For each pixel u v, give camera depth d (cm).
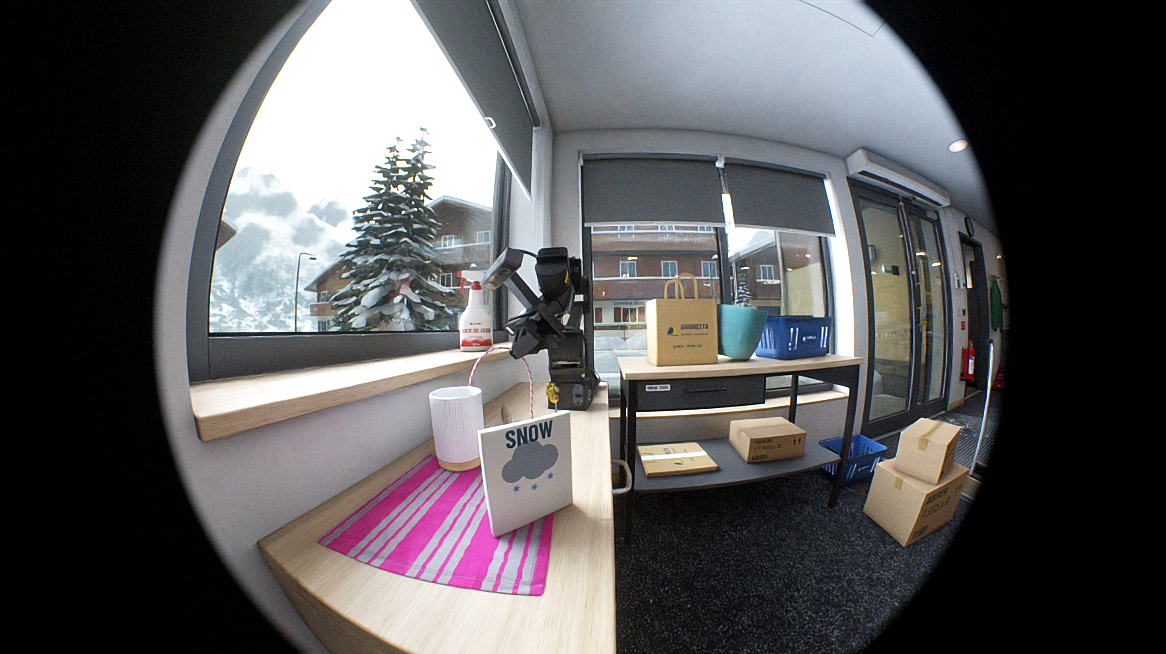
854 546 60.0
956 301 121.9
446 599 12.0
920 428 62.9
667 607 63.3
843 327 151.6
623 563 88.3
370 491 22.9
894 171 115.3
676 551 91.8
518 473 21.3
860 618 28.2
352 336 43.2
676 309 111.2
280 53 13.3
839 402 141.9
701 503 124.5
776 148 147.1
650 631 54.2
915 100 52.4
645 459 123.9
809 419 144.6
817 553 66.6
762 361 107.7
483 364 65.6
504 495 20.2
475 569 15.3
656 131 155.8
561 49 93.8
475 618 10.9
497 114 81.9
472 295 75.1
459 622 10.3
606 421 51.9
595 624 11.1
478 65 61.2
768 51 76.4
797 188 152.3
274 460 14.1
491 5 56.1
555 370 59.9
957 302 121.5
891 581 33.0
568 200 161.0
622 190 164.6
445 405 30.1
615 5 68.2
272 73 14.1
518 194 138.4
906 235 135.3
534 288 137.0
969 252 188.2
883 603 27.2
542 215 137.0
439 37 39.4
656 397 99.3
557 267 43.0
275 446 14.6
